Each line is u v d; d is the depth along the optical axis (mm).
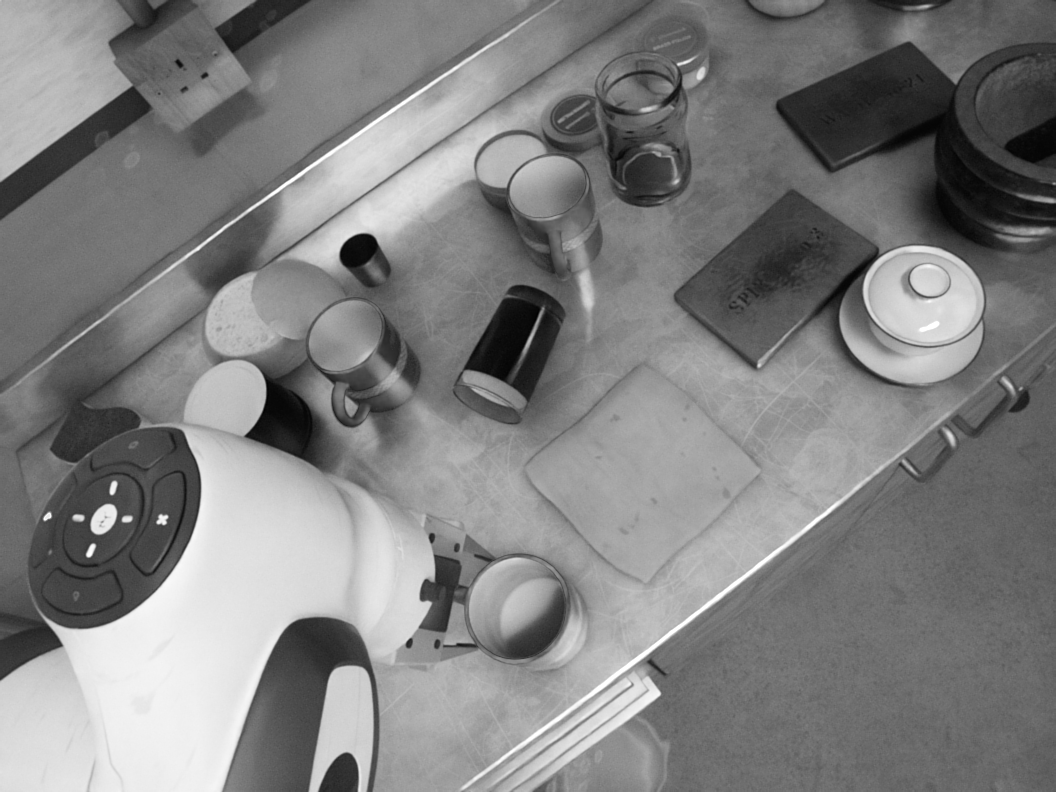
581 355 705
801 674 1341
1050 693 1229
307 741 235
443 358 739
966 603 1322
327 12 689
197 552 216
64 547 229
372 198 851
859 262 662
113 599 209
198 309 836
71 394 814
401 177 854
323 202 829
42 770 233
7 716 249
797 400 638
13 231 664
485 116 864
